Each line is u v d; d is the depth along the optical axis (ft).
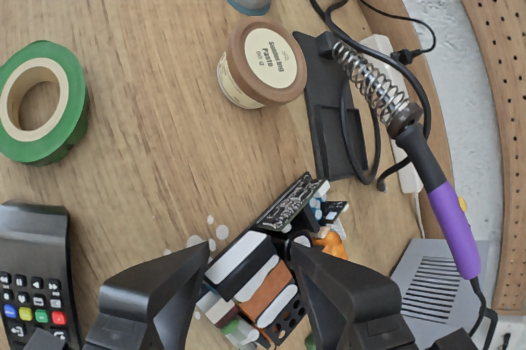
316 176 0.664
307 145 0.654
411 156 0.508
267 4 0.618
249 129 0.550
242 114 0.543
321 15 0.762
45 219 0.260
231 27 0.546
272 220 0.491
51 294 0.232
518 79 0.524
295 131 0.633
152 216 0.410
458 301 0.551
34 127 0.287
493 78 0.618
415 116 0.499
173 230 0.430
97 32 0.359
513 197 0.670
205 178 0.479
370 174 0.810
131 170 0.395
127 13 0.395
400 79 0.907
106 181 0.366
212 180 0.487
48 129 0.264
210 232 0.473
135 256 0.382
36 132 0.251
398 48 0.952
